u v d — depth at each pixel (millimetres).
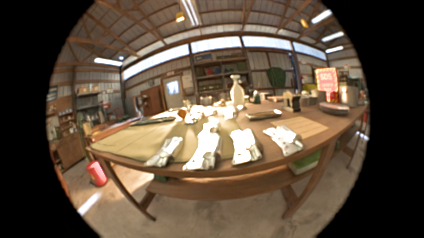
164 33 2765
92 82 2060
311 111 344
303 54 2752
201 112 675
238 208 637
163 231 395
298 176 519
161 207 685
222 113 659
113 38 1853
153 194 691
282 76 2784
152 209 635
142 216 506
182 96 3850
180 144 255
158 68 3723
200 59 3019
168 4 1531
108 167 354
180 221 540
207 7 1912
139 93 4058
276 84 2810
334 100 376
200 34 3200
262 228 348
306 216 214
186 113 670
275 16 1849
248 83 3453
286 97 460
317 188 396
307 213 236
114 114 3326
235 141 237
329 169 463
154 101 3990
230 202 729
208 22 2591
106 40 1705
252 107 709
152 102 4010
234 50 3289
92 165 682
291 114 376
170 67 3674
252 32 2815
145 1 1069
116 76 3498
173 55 3550
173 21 2244
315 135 162
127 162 195
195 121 513
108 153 237
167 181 811
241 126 362
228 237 351
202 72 3089
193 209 690
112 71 3145
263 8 1658
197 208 702
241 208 629
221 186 707
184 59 3556
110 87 3181
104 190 642
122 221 328
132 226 329
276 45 2967
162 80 3796
